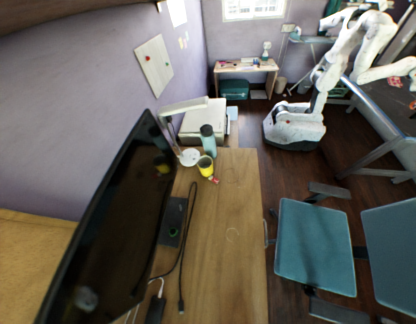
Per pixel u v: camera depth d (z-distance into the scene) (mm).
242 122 1939
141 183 353
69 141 307
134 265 313
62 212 289
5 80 179
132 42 495
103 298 217
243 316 363
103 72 387
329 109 1903
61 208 288
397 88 933
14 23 138
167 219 568
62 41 261
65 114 292
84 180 350
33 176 234
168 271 461
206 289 418
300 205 783
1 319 153
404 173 992
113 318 233
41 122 244
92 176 375
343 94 2031
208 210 583
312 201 811
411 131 660
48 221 248
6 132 189
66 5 175
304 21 1524
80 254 186
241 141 1730
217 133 834
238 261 457
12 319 166
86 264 194
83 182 347
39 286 218
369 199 1102
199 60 1607
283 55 1936
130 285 293
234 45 1924
